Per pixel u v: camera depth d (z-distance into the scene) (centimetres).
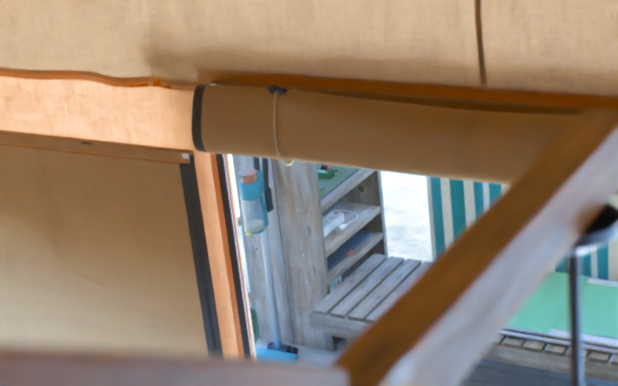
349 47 268.3
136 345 332.5
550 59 246.9
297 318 589.5
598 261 554.6
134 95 300.6
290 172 558.6
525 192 95.6
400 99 263.8
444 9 254.1
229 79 286.5
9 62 317.8
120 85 301.4
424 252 676.4
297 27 271.7
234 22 280.4
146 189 309.4
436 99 259.6
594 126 107.2
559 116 240.5
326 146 265.0
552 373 550.3
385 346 76.1
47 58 312.4
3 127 328.3
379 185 608.4
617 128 106.8
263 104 270.8
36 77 315.0
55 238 331.7
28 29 311.2
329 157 266.2
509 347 512.8
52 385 48.0
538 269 93.4
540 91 250.1
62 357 48.4
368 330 78.2
